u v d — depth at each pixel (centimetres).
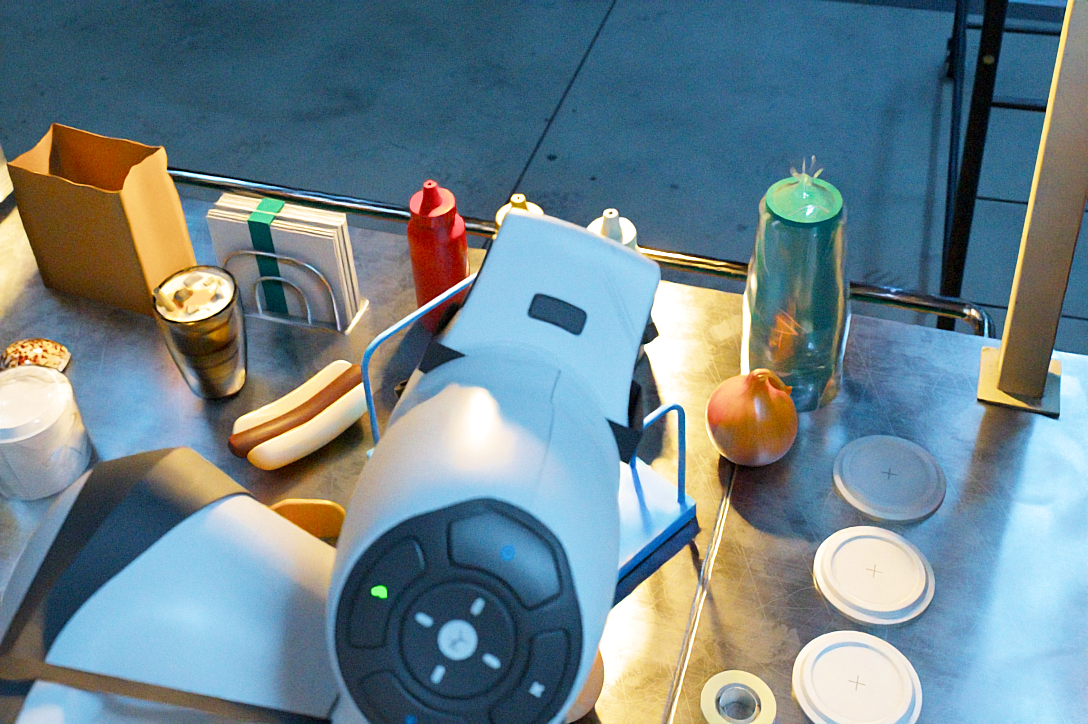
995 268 270.7
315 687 41.9
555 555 37.3
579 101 333.2
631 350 49.9
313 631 42.8
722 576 112.4
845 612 107.8
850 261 276.7
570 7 370.3
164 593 42.0
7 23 395.8
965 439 121.3
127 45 378.3
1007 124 308.2
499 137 324.4
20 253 157.2
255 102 347.9
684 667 106.1
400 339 139.1
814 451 121.9
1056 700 100.8
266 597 43.0
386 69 354.3
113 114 350.1
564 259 50.4
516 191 306.8
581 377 49.6
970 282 268.2
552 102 334.1
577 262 50.4
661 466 122.3
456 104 337.7
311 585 44.0
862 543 112.5
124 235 139.7
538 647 36.7
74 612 40.3
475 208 303.3
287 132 335.3
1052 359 127.2
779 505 117.6
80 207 140.9
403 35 367.3
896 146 305.9
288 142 331.7
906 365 129.1
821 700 101.7
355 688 37.2
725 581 111.9
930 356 129.8
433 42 362.8
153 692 38.9
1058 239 113.4
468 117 332.6
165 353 141.0
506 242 50.7
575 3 371.7
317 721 40.7
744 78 334.0
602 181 306.5
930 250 276.9
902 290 144.4
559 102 333.7
